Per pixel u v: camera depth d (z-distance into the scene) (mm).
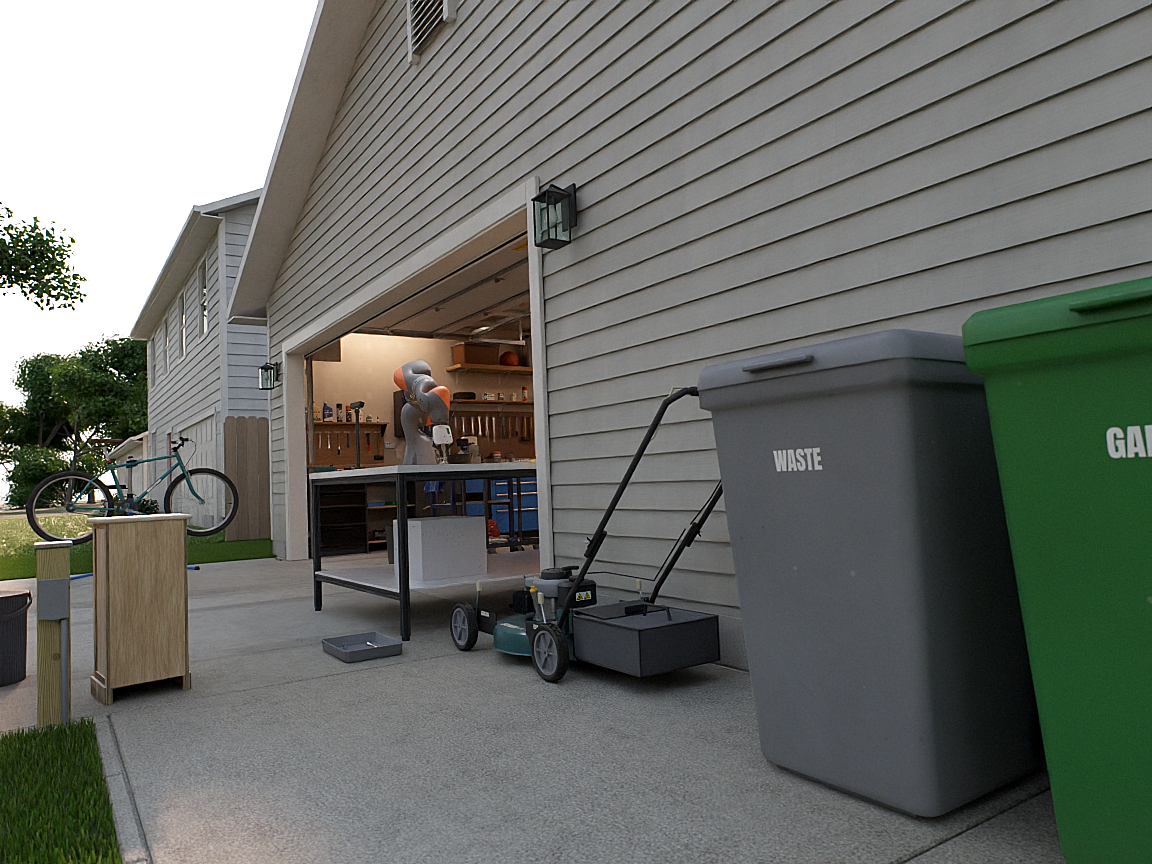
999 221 2055
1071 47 1912
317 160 7145
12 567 8184
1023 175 2002
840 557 1649
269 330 8752
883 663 1585
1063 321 1233
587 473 3617
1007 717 1688
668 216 3137
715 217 2922
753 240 2762
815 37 2538
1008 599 1699
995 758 1659
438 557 4017
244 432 11283
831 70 2484
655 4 3213
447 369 9800
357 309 6214
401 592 3624
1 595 3119
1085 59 1882
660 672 2559
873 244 2363
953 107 2158
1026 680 1735
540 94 3945
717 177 2917
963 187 2136
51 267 26121
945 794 1555
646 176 3267
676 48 3105
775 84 2683
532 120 4008
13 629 3087
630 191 3351
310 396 8255
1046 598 1313
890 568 1552
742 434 1848
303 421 8115
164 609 2840
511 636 3042
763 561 1828
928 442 1543
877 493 1562
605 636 2674
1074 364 1246
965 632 1604
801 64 2593
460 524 4103
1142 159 1780
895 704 1570
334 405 9028
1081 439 1247
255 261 8157
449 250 4773
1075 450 1256
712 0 2932
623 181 3381
